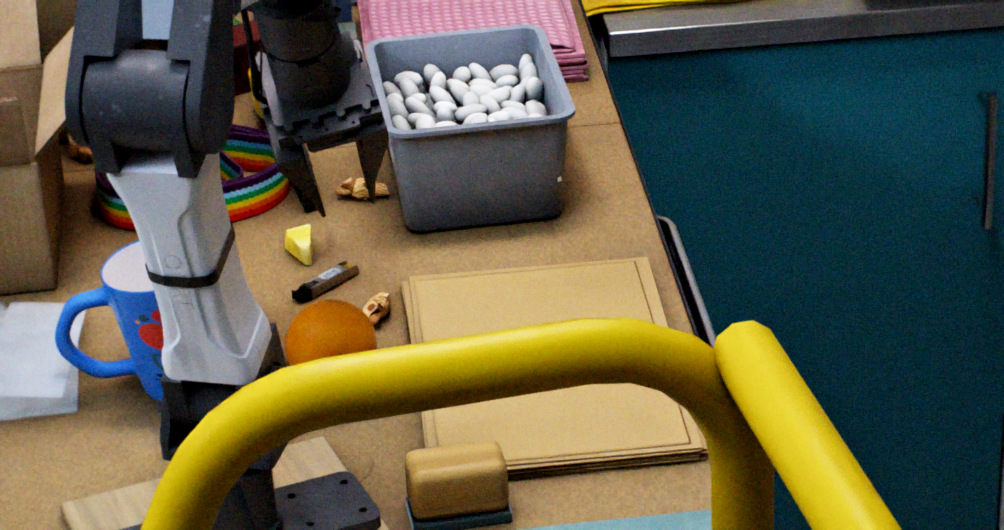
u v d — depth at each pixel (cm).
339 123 188.4
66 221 226.1
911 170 286.4
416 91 230.7
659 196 284.3
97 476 188.6
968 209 289.6
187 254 162.2
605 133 237.3
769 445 86.9
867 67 279.8
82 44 155.0
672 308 207.5
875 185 286.8
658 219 235.2
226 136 157.8
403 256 217.5
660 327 91.7
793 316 293.4
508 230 220.9
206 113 153.9
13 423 195.7
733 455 93.8
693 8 278.6
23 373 202.5
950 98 282.7
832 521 81.6
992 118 279.5
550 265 212.4
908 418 301.8
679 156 282.3
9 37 226.8
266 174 224.7
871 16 275.9
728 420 92.9
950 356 298.5
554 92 223.4
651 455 186.3
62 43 225.0
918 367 298.7
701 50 276.8
